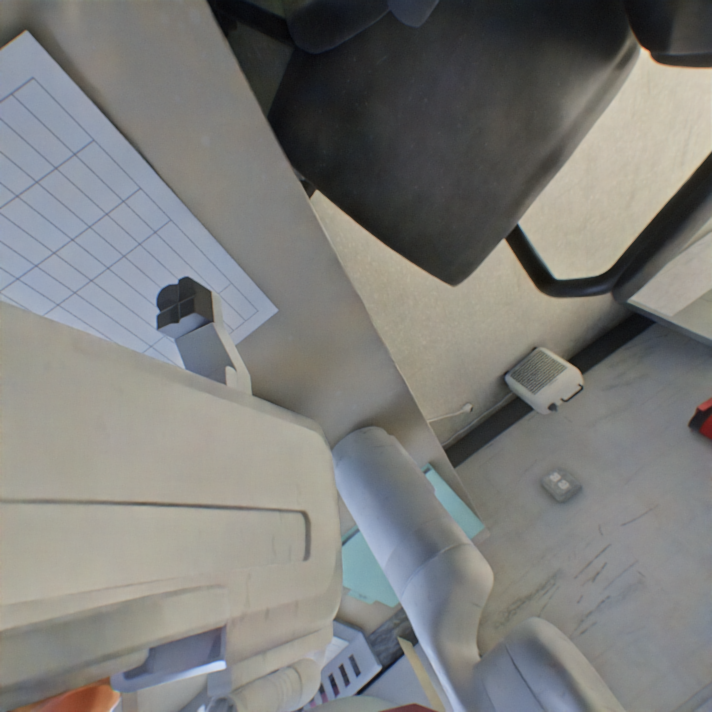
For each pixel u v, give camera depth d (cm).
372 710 12.3
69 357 9.9
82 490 9.2
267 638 12.4
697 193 74.7
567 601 168.1
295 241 37.7
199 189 32.3
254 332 40.7
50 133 27.4
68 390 9.7
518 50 71.2
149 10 26.7
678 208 77.0
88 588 9.0
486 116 74.9
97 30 26.3
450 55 66.4
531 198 88.8
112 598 9.1
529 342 199.3
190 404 12.6
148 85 28.2
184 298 16.6
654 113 156.5
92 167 29.0
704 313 188.9
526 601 172.2
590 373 214.4
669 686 149.1
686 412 190.4
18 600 8.1
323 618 14.9
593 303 204.3
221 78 29.6
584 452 194.6
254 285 38.0
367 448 53.2
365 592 79.0
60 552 8.8
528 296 180.7
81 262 31.5
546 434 204.8
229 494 12.8
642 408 197.0
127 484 10.1
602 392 207.0
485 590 44.2
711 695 145.4
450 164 76.2
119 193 30.3
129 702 52.0
